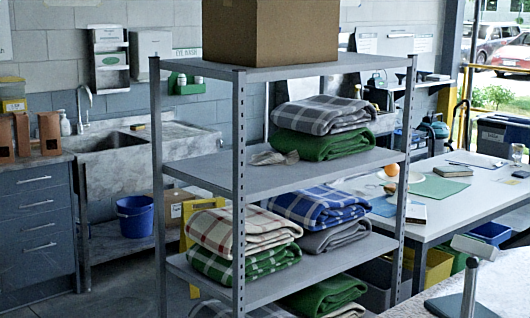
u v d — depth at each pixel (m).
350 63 2.206
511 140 4.075
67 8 4.127
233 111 1.885
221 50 2.136
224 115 5.228
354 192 3.189
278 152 2.500
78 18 4.192
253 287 2.185
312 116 2.372
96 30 4.217
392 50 6.604
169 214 4.511
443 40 7.163
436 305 2.297
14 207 3.553
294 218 2.472
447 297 2.360
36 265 3.715
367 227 2.680
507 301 2.402
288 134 2.487
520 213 5.573
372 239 2.634
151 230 4.398
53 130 3.637
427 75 6.795
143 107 4.675
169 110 4.840
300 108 2.439
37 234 3.681
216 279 2.200
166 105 4.812
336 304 2.590
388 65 2.331
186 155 4.273
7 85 3.774
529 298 2.429
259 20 1.984
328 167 2.296
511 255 2.832
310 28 2.148
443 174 3.491
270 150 2.530
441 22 7.157
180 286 4.073
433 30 7.051
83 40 4.247
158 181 2.288
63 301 3.849
